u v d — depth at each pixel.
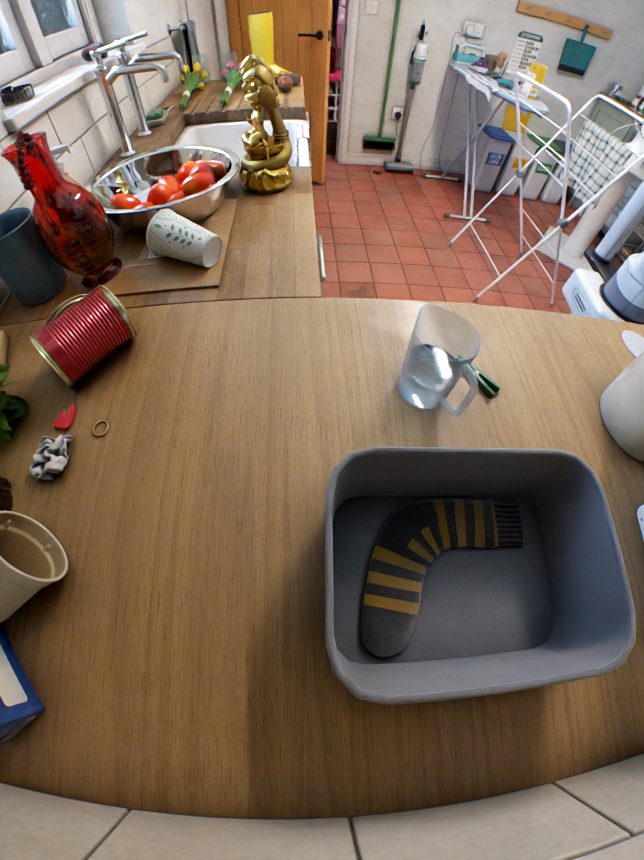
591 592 0.259
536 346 0.464
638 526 0.344
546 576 0.319
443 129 2.279
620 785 0.201
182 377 0.429
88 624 0.300
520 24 1.530
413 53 1.781
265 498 0.362
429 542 0.328
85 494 0.360
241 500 0.360
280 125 0.558
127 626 0.302
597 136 1.143
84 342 0.377
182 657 0.292
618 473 0.375
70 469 0.372
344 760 0.255
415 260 1.940
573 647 0.254
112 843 0.180
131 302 0.495
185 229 0.473
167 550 0.336
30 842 0.162
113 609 0.308
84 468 0.373
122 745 0.254
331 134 2.520
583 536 0.277
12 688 0.246
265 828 0.216
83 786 0.234
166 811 0.231
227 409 0.408
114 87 0.743
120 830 0.196
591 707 0.263
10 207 0.493
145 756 0.251
